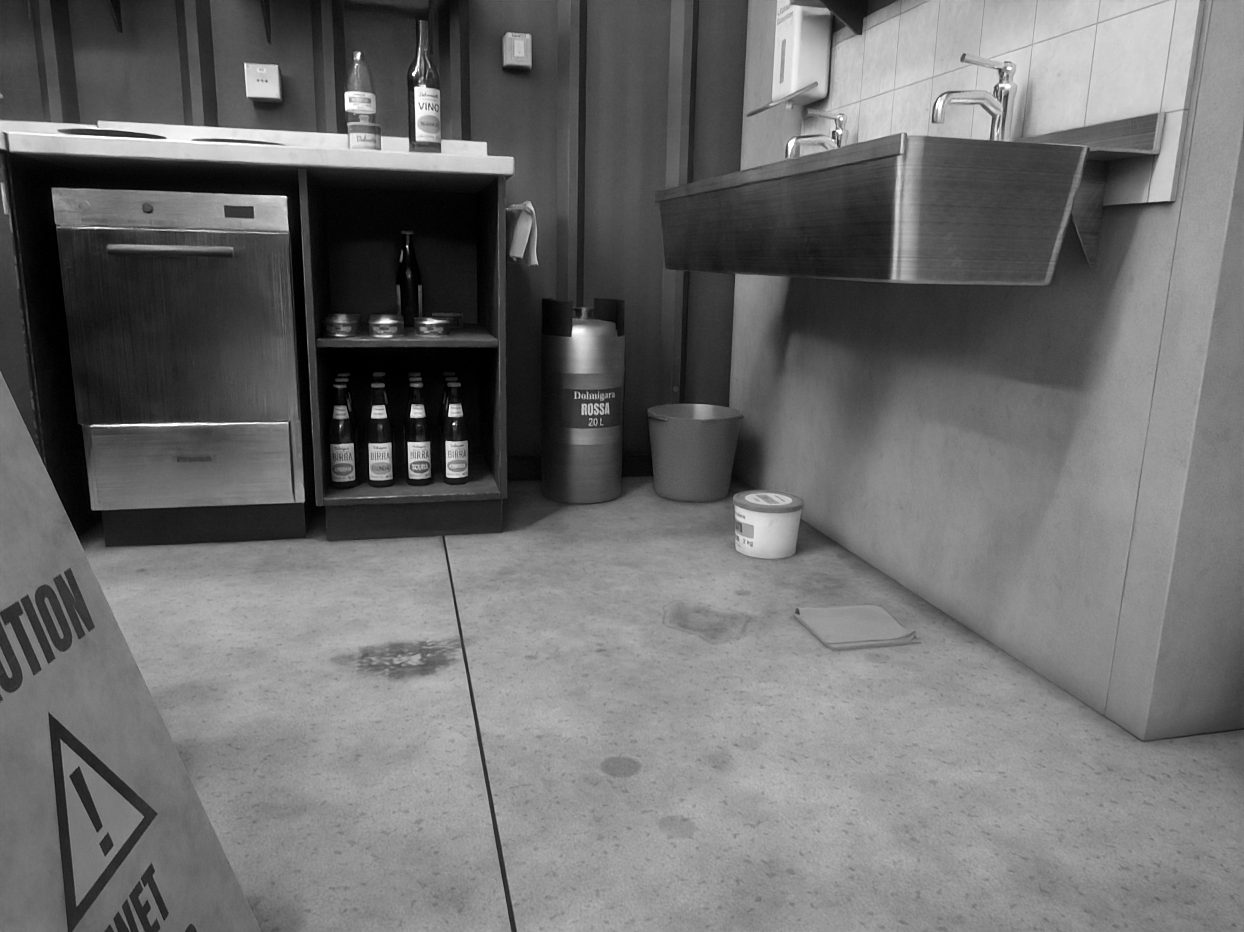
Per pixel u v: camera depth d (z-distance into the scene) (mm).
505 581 1981
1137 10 1323
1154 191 1303
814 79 2232
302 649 1618
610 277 2849
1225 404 1267
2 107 2369
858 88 2113
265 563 2059
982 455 1723
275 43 2488
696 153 2830
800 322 2478
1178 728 1379
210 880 784
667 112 2781
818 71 2230
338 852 1073
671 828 1133
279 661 1568
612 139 2759
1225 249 1211
